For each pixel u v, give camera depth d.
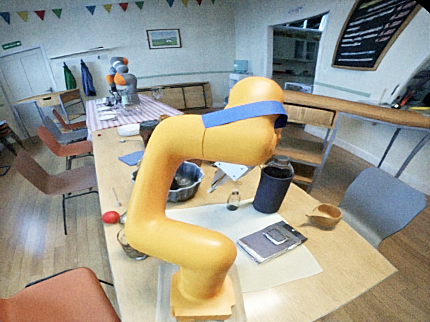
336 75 2.005
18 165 1.233
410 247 1.092
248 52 3.287
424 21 1.232
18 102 2.955
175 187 0.816
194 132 0.276
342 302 0.397
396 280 0.931
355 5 1.492
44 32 2.618
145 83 3.819
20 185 2.402
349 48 1.668
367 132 2.001
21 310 0.727
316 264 0.503
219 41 3.371
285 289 0.463
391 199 0.732
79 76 3.425
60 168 2.647
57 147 2.064
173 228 0.306
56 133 2.390
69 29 2.693
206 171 0.951
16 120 3.714
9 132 2.998
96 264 1.380
